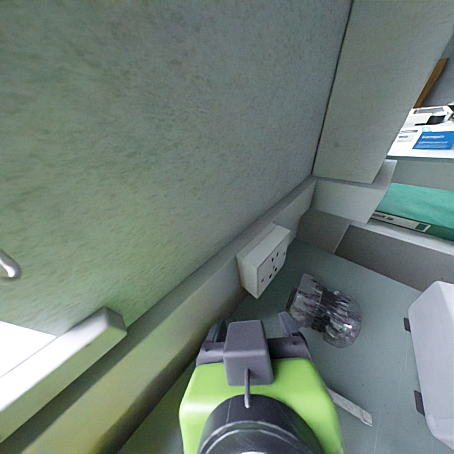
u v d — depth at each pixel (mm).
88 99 70
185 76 94
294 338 122
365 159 269
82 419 111
